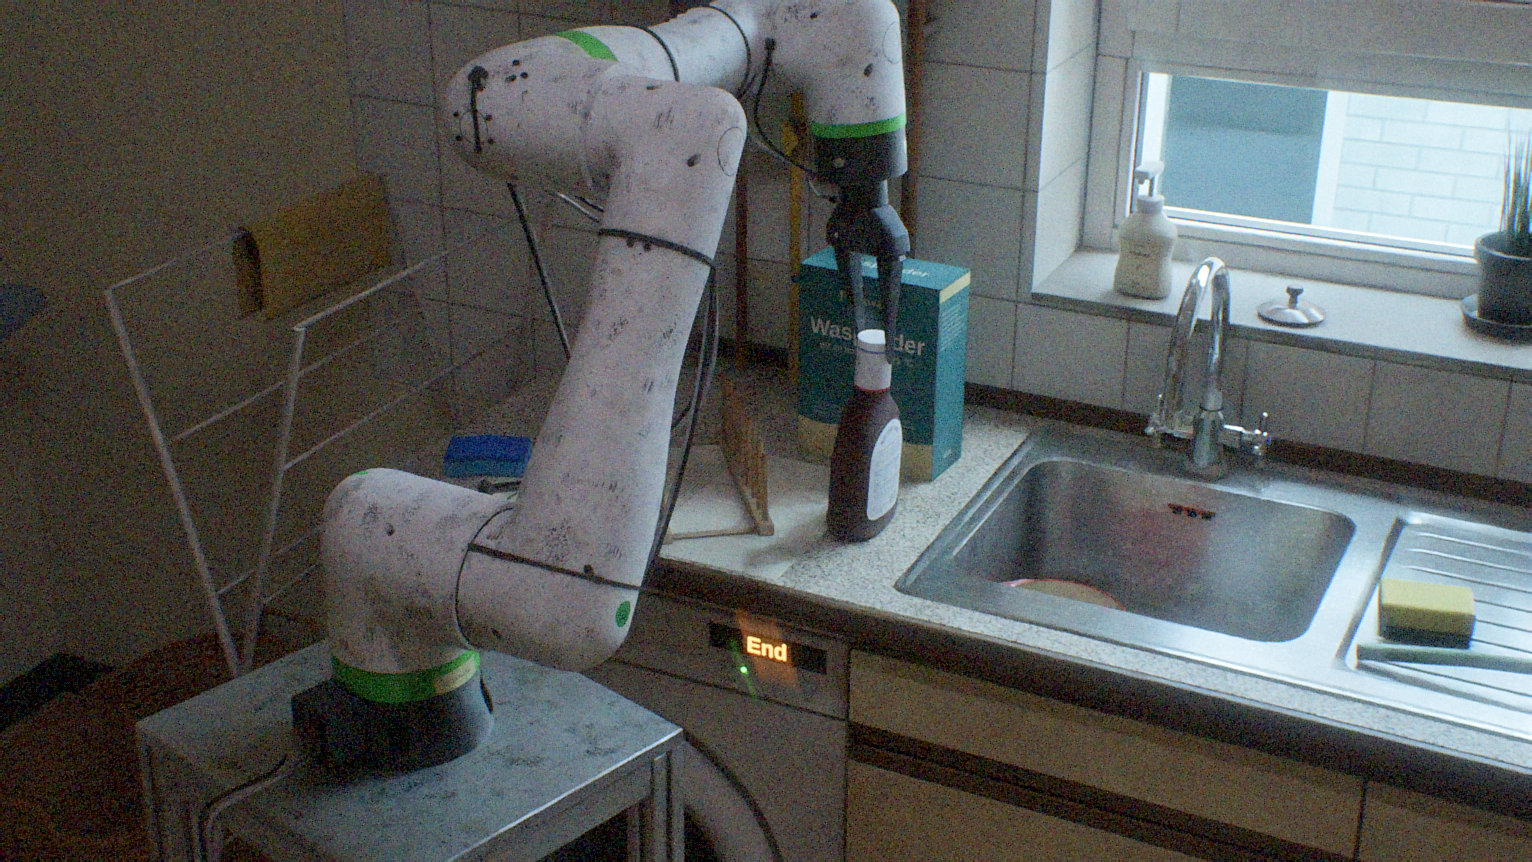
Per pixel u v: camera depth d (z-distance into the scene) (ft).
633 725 6.224
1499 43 7.900
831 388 8.130
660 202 5.608
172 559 11.495
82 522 11.716
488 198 9.598
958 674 7.063
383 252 9.558
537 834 5.850
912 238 8.397
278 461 7.964
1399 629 6.951
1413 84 8.160
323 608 11.100
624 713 6.288
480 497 5.806
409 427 10.346
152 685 11.882
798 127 8.434
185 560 11.451
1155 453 8.288
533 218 9.522
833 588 7.219
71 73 10.495
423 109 9.580
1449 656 6.648
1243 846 6.821
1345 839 6.613
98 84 10.441
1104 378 8.492
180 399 11.008
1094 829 7.039
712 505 7.838
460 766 6.019
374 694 5.943
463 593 5.634
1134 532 8.216
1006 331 8.618
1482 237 8.044
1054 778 7.035
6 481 11.572
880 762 7.350
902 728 7.255
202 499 11.213
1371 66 8.203
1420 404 7.935
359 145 9.831
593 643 5.567
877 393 7.387
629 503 5.573
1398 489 8.007
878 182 7.096
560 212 9.439
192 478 11.188
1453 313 8.210
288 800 5.864
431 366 10.133
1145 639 6.882
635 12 8.874
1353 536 7.618
